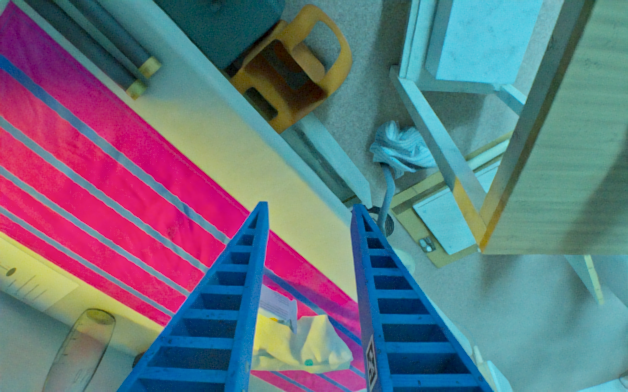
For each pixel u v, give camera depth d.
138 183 0.429
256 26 0.797
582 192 0.394
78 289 0.574
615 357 2.203
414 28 0.842
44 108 0.365
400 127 1.163
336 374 0.750
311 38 0.989
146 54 0.320
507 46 0.756
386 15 0.946
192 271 0.535
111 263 0.527
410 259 1.543
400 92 0.901
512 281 1.673
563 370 2.305
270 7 0.771
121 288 0.567
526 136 0.372
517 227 0.430
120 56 0.332
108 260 0.523
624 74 0.305
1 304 0.601
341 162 1.142
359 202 1.243
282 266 0.524
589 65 0.301
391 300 0.115
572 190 0.392
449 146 0.628
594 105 0.326
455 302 1.783
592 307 1.820
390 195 1.090
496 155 1.185
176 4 0.766
